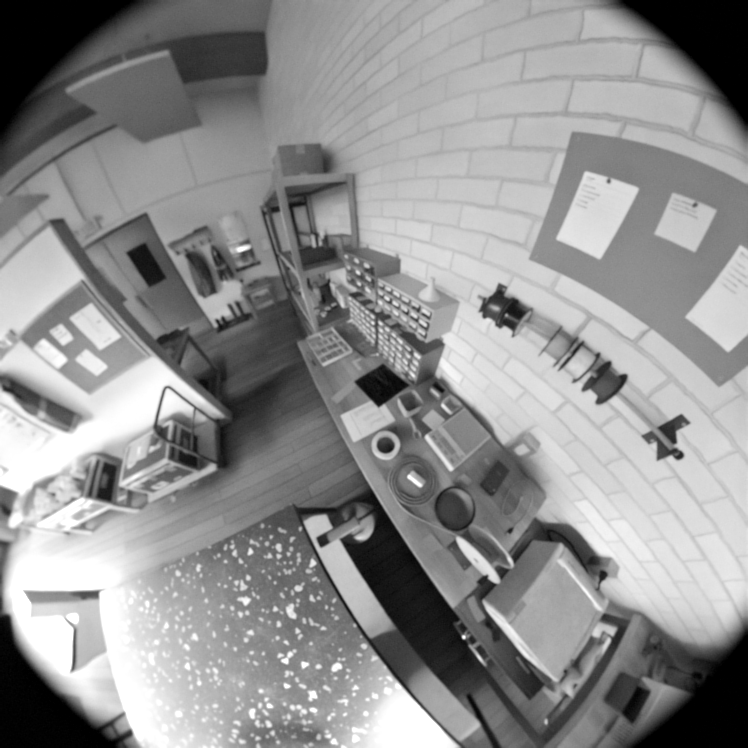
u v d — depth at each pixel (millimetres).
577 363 275
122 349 706
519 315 361
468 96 190
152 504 1040
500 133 213
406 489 596
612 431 289
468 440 649
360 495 1309
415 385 879
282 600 382
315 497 1290
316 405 1864
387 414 799
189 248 1951
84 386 584
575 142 126
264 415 1778
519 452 557
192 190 1461
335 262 992
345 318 1301
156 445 941
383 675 233
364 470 644
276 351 2450
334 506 1251
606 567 271
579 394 354
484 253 435
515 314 367
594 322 272
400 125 363
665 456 143
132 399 909
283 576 436
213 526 1048
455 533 444
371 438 728
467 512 501
